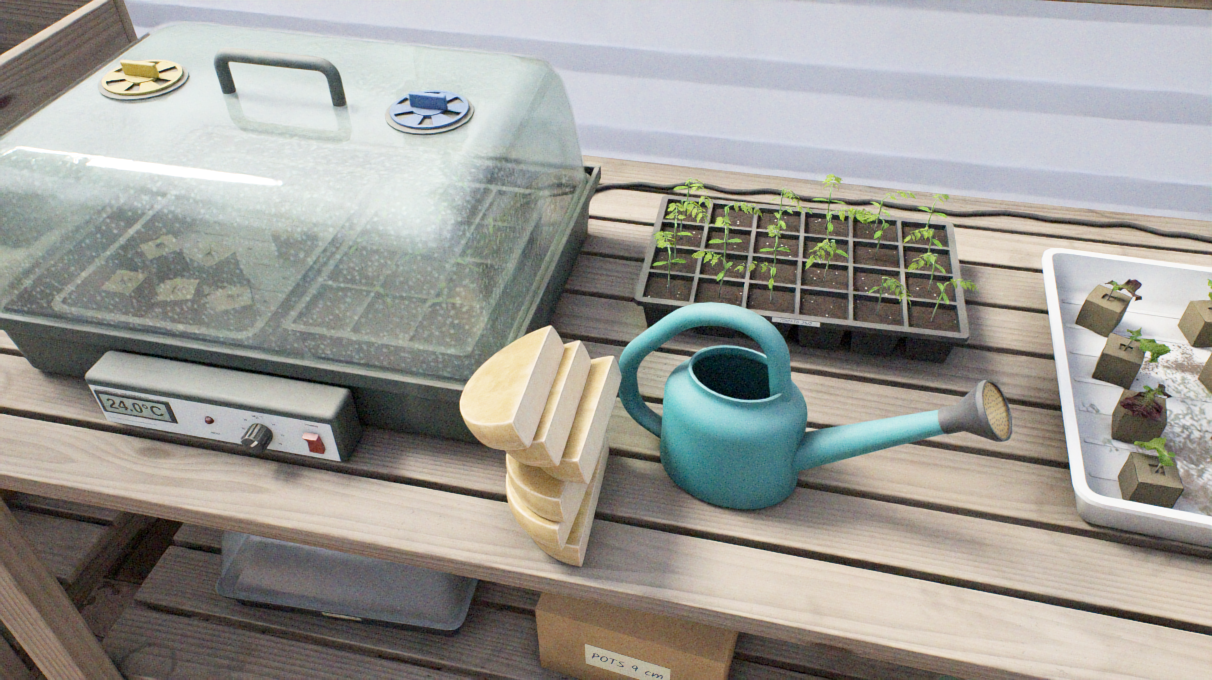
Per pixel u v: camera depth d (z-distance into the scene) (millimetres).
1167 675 736
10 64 1188
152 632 1401
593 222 1215
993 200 1241
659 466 899
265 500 874
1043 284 1105
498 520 853
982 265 1145
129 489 887
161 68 976
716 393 796
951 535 835
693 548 827
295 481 891
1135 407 885
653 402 978
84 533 1515
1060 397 964
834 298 1022
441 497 874
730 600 787
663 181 1289
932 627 767
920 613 777
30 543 1138
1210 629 772
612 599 807
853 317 998
